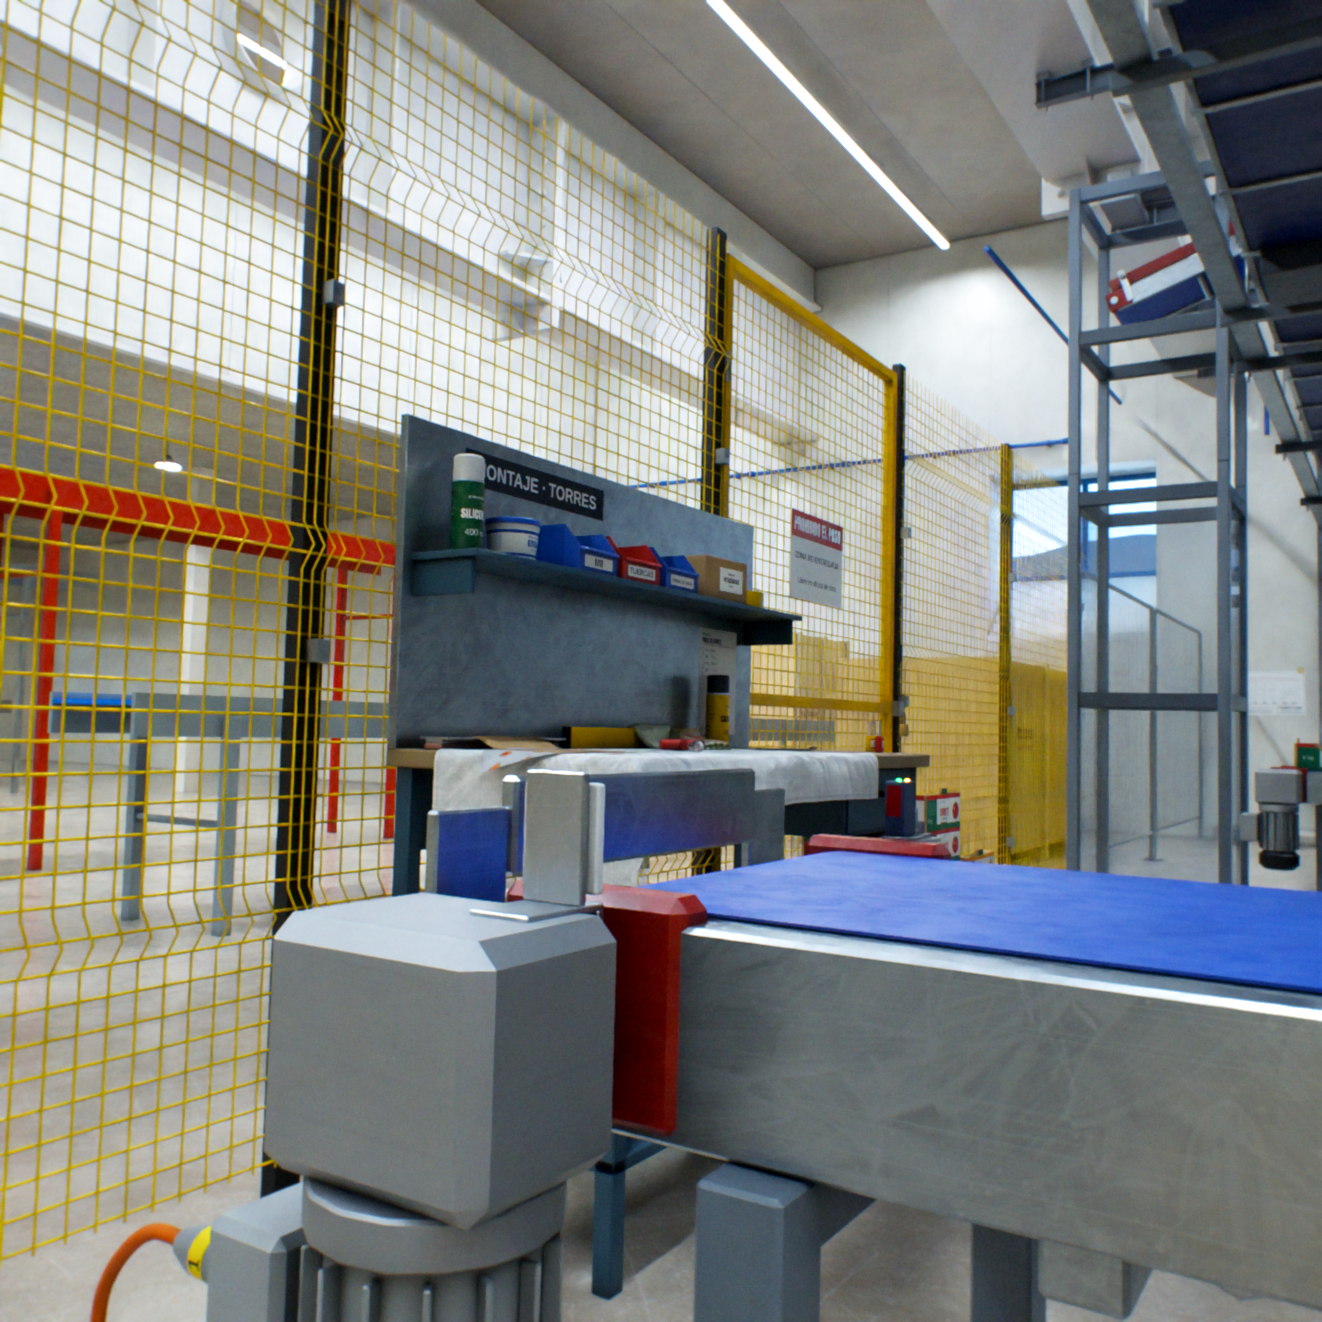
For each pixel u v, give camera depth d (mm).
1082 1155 529
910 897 760
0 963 4446
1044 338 12620
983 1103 554
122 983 4169
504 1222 558
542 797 651
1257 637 11325
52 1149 2575
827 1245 2194
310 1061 581
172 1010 3808
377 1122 554
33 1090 2971
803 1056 605
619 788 885
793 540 3959
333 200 2267
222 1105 2893
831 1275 2073
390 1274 544
